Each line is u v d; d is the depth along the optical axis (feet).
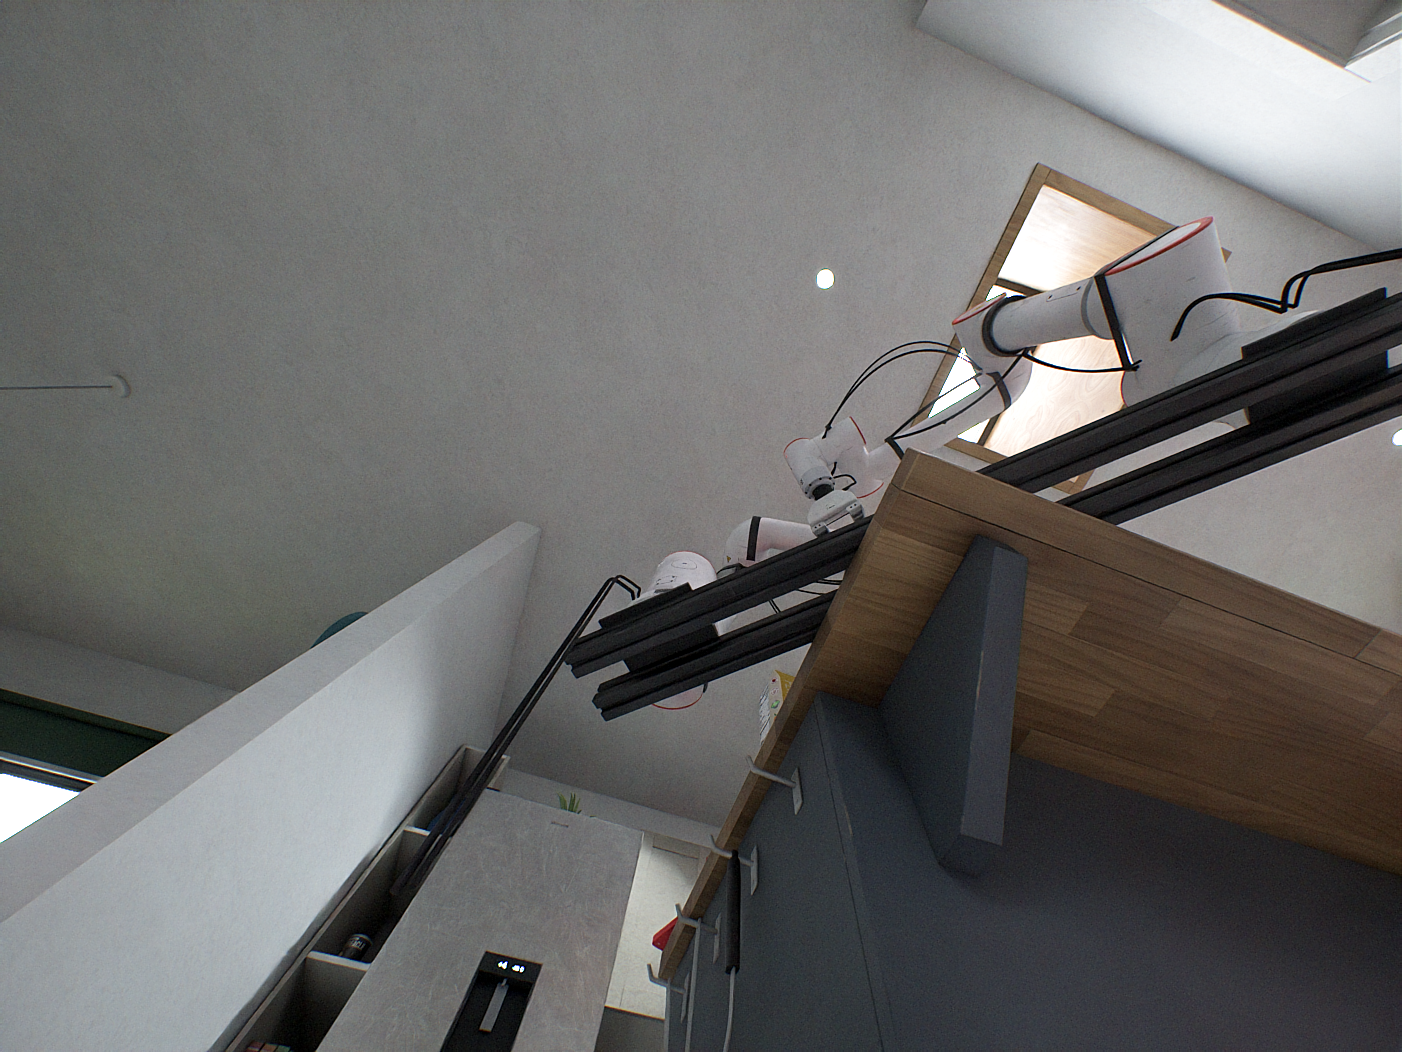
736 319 6.506
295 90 5.742
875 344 6.582
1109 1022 1.073
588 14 5.460
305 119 5.837
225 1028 3.970
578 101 5.731
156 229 6.262
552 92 5.706
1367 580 7.631
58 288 6.520
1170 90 5.012
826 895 1.316
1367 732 1.928
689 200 6.052
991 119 5.722
